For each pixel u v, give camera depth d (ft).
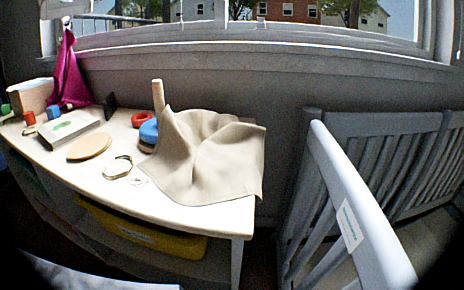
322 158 0.994
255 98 1.706
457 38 1.126
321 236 0.837
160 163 0.936
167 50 1.581
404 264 0.224
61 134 0.974
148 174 0.840
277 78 1.629
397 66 1.377
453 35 1.135
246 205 0.687
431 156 1.319
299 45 1.428
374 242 0.363
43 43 1.940
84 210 1.234
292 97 1.658
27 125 1.089
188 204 0.678
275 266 1.588
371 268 0.311
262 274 1.494
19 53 2.068
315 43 1.777
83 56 1.727
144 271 1.296
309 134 1.305
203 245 0.986
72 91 1.699
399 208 1.622
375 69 1.429
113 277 1.187
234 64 1.603
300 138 1.479
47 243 1.195
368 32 1.770
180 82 1.759
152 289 0.447
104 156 0.937
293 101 1.667
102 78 1.881
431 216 1.457
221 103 1.764
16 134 0.916
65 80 1.679
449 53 1.234
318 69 1.516
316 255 1.624
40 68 2.041
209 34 1.896
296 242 1.238
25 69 2.139
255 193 0.764
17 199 1.574
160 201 0.681
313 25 1.860
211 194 0.725
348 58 1.446
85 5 1.522
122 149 1.038
